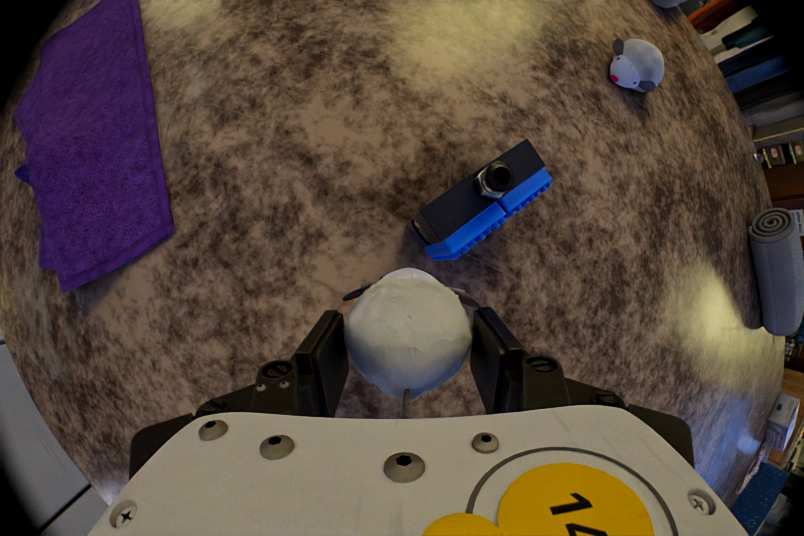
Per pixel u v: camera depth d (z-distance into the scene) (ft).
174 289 0.507
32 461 1.073
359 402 0.580
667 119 0.653
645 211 0.652
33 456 1.118
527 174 0.420
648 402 0.712
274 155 0.518
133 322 0.493
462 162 0.571
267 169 0.519
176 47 0.445
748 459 1.077
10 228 0.374
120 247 0.460
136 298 0.492
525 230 0.600
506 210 0.424
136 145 0.449
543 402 0.194
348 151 0.538
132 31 0.394
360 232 0.555
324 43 0.507
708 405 0.801
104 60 0.386
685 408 0.762
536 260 0.609
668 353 0.709
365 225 0.555
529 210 0.598
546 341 0.628
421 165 0.560
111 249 0.449
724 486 1.014
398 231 0.564
